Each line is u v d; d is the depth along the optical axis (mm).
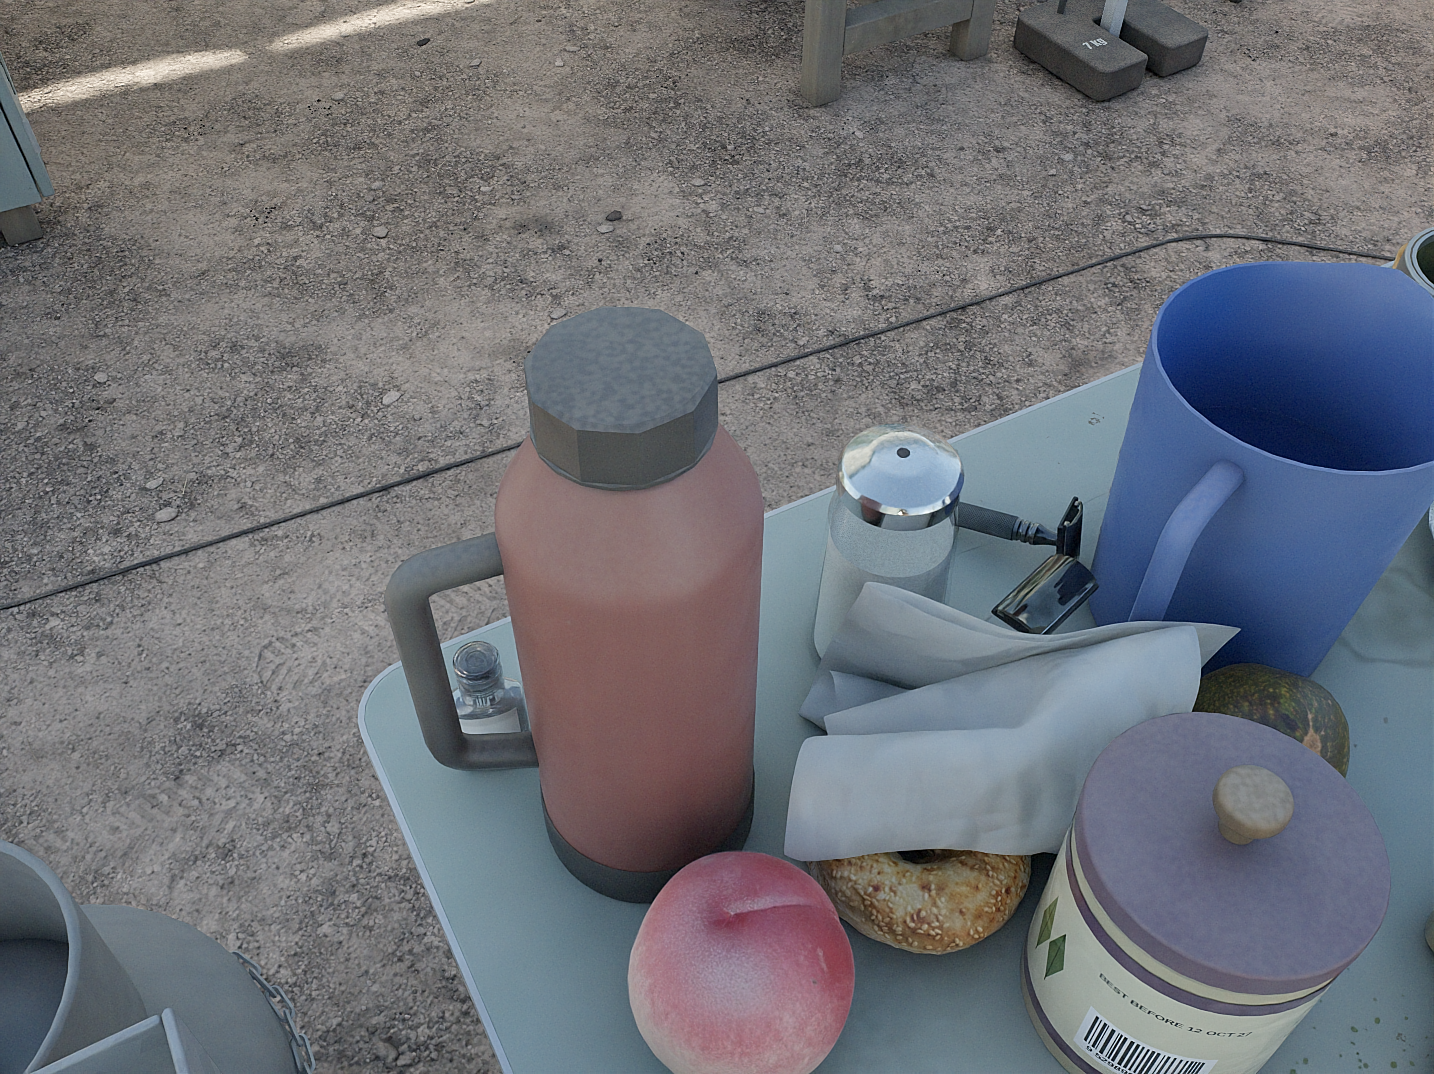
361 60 2389
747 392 1818
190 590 1590
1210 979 428
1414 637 669
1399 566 700
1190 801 457
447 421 1781
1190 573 587
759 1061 477
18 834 1379
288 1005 931
